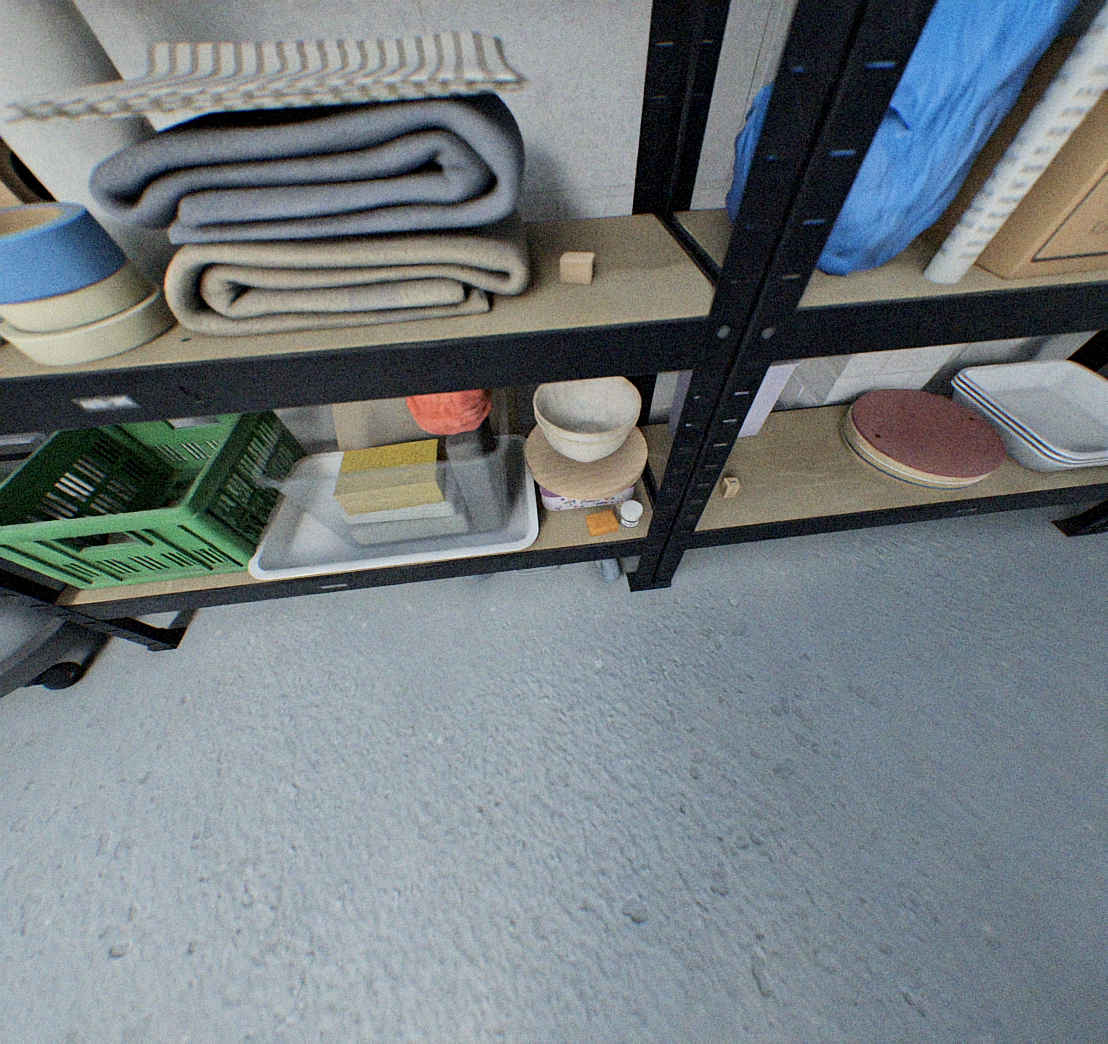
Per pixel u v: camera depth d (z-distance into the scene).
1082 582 0.778
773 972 0.477
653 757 0.617
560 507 0.668
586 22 0.475
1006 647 0.705
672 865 0.539
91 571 0.574
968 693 0.661
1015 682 0.669
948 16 0.258
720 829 0.561
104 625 0.643
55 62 0.294
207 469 0.527
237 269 0.305
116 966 0.495
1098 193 0.311
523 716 0.658
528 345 0.334
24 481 0.540
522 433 1.002
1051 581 0.781
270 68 0.323
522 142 0.345
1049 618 0.736
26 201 0.345
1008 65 0.265
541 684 0.689
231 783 0.612
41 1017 0.471
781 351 0.371
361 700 0.681
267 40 0.457
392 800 0.593
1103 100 0.290
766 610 0.761
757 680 0.683
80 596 0.602
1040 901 0.508
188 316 0.319
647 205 0.505
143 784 0.614
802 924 0.501
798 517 0.655
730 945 0.492
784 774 0.599
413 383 0.350
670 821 0.568
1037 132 0.282
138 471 0.696
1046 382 0.815
